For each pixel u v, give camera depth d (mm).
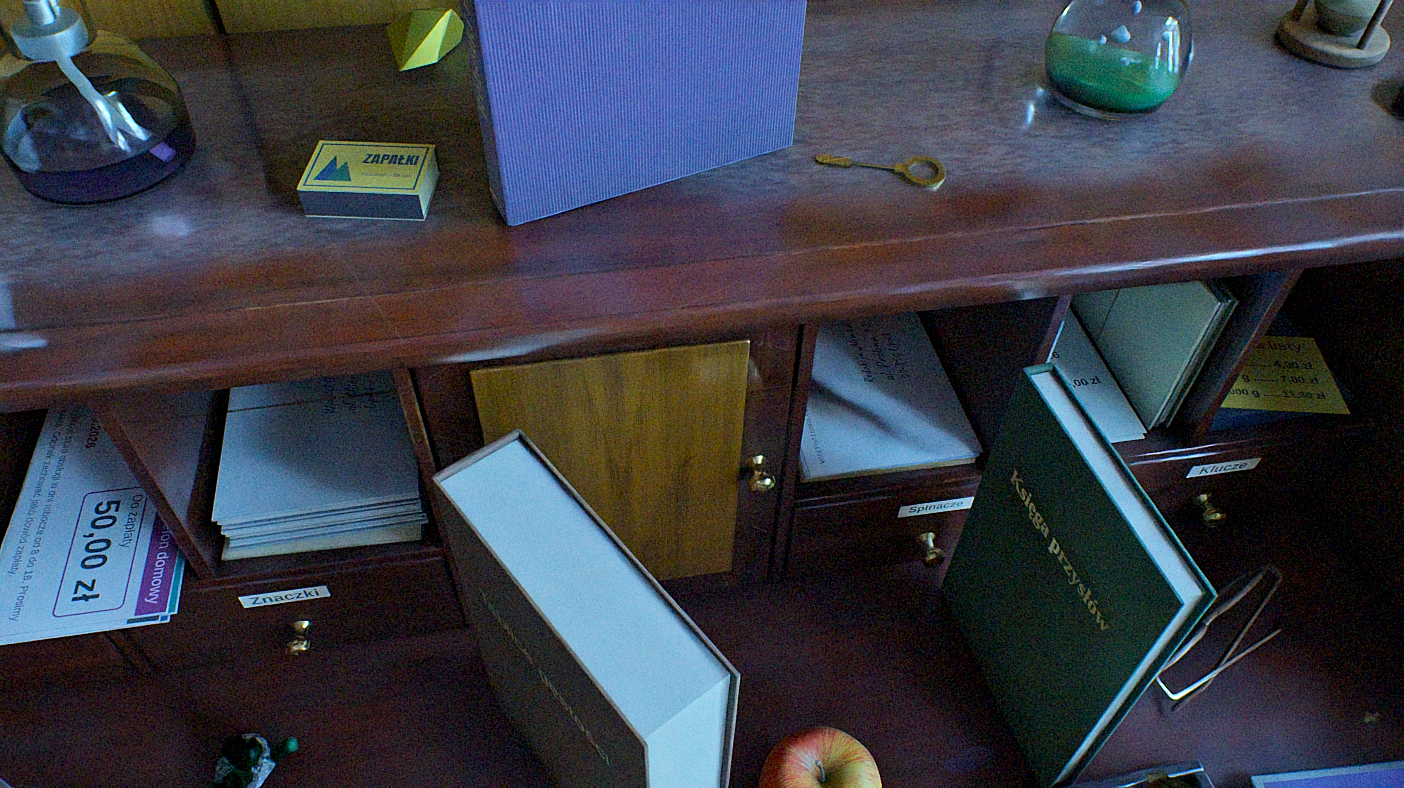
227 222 454
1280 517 751
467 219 459
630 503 601
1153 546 470
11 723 630
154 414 530
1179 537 738
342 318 415
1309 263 469
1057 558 542
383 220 457
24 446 651
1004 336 607
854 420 667
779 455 596
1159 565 464
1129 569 480
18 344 402
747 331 515
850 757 567
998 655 635
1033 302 566
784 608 693
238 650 649
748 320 433
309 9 585
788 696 651
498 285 430
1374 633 689
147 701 641
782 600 697
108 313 415
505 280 433
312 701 643
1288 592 709
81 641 612
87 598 573
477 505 465
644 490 594
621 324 421
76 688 645
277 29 590
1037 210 471
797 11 445
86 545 596
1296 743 637
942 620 689
